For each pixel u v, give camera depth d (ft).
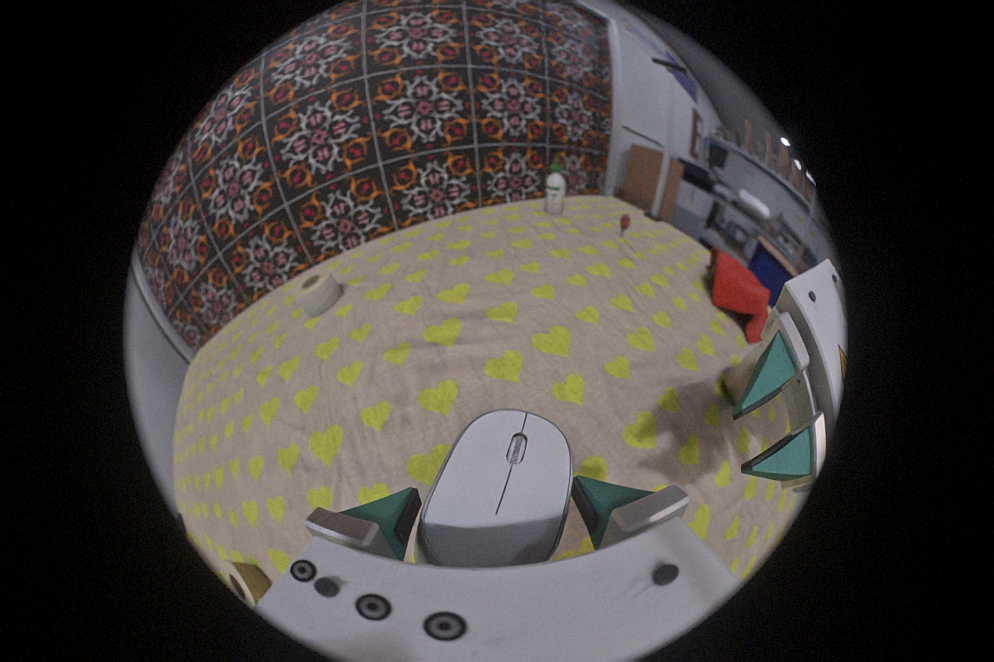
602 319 0.899
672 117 0.875
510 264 1.206
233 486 0.358
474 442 0.308
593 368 0.746
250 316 1.162
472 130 1.327
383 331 0.927
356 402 0.704
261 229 0.998
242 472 0.427
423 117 1.096
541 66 0.930
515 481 0.252
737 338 0.742
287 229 1.152
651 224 1.757
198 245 0.583
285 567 0.212
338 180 1.154
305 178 0.988
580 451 0.563
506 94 1.136
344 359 0.835
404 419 0.664
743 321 0.796
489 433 0.321
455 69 0.832
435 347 0.853
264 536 0.270
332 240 1.447
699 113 2.976
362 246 1.587
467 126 1.285
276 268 1.277
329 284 1.026
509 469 0.267
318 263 1.497
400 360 0.821
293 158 0.819
